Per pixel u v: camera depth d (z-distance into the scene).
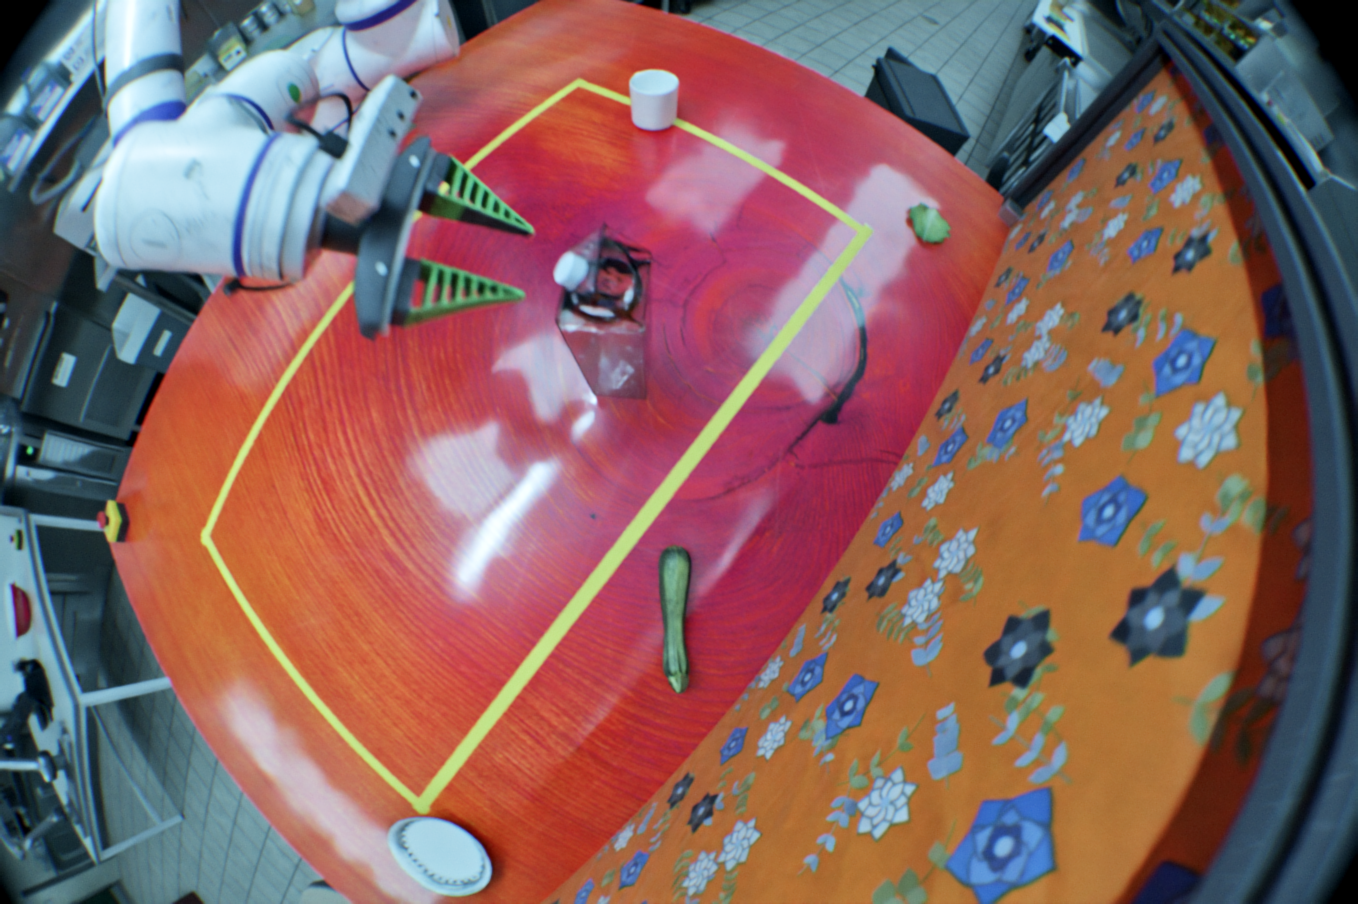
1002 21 1.978
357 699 0.500
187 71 0.439
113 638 1.105
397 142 0.165
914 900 0.127
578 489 0.548
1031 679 0.168
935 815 0.161
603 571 0.536
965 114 1.617
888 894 0.142
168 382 0.554
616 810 0.494
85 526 0.840
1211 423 0.114
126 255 0.104
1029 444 0.293
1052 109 0.742
